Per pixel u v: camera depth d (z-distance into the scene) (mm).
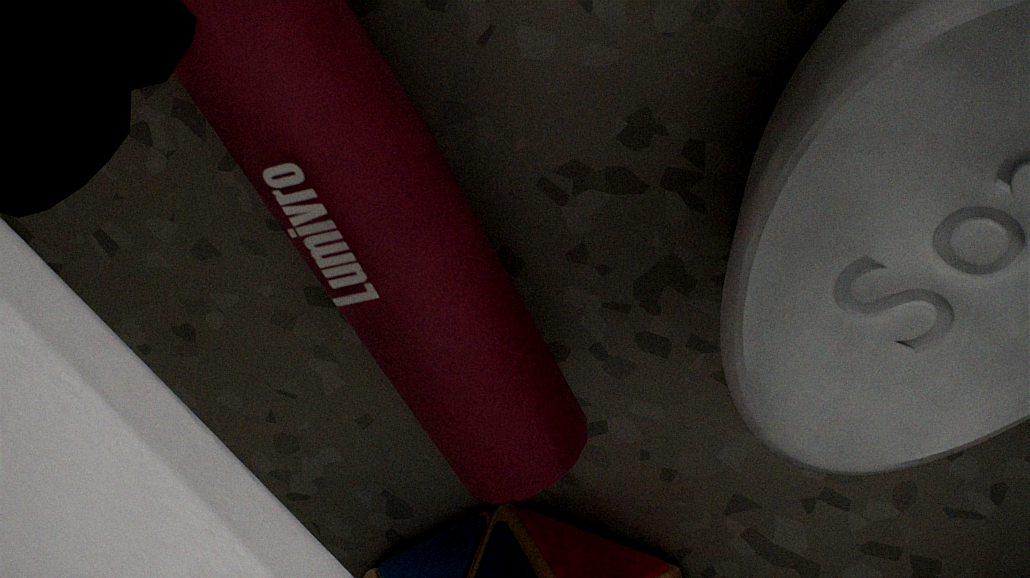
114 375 79
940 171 252
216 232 322
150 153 314
